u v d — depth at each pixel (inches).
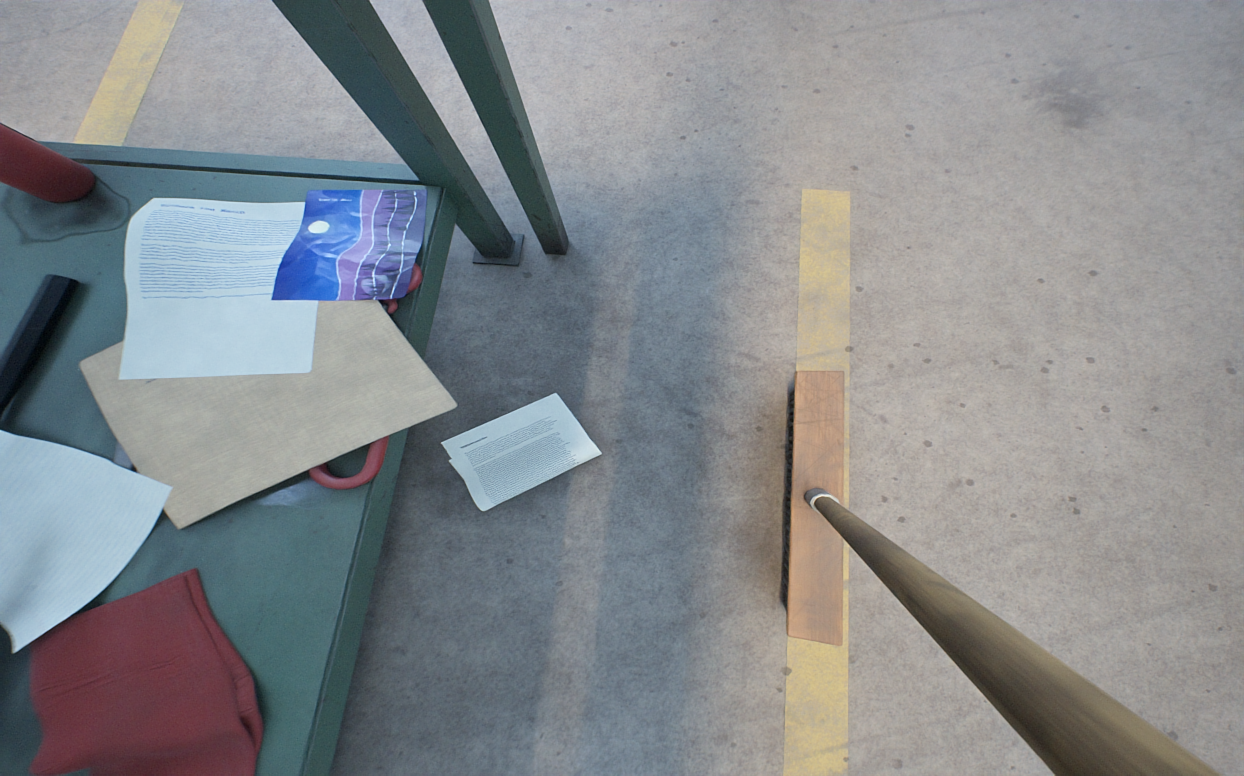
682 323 26.40
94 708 13.80
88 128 28.69
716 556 23.51
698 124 29.56
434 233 19.02
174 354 16.77
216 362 16.64
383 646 22.29
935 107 30.19
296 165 19.63
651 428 24.97
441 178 18.83
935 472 24.68
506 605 22.81
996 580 23.47
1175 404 25.79
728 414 25.22
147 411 16.37
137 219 17.26
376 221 18.87
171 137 28.67
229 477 15.69
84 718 13.58
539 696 21.91
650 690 22.05
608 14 31.51
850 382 25.76
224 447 15.89
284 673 15.05
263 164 19.61
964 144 29.56
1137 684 22.47
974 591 23.33
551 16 31.39
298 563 15.83
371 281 17.45
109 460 16.52
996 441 25.13
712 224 27.91
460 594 22.89
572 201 28.11
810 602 19.31
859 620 22.92
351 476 16.54
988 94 30.50
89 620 15.07
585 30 31.16
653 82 30.26
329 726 15.55
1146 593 23.45
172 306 17.12
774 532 23.83
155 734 13.47
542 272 26.99
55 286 17.30
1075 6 32.39
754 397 25.47
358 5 12.06
